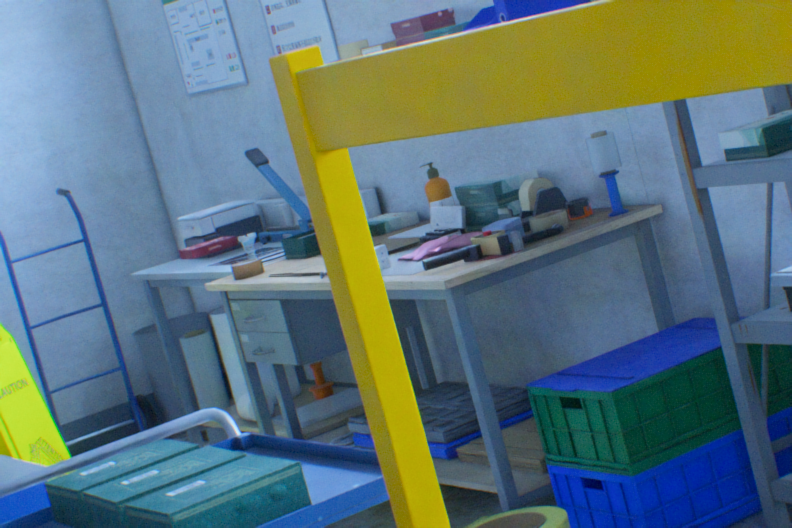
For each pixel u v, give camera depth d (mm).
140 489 2918
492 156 6144
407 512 1898
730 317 4751
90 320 8365
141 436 3334
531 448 5425
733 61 1291
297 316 6075
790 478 4797
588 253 5849
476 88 1571
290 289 5868
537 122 5871
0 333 6349
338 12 6710
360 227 1869
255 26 7282
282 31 7092
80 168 8353
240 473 2847
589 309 5935
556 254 5293
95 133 8392
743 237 5199
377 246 5568
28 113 8235
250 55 7391
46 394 8019
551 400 5061
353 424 6182
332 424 6731
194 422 3385
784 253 5075
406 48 1646
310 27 6900
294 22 6992
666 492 4890
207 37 7651
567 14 1435
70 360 8315
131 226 8472
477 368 5144
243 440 3356
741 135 4582
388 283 5321
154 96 8293
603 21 1400
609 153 5395
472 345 5137
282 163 7435
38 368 8003
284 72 1840
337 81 1767
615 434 4845
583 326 5992
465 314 5127
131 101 8482
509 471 5192
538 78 1492
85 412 8346
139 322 8484
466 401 6044
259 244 7247
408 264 5536
